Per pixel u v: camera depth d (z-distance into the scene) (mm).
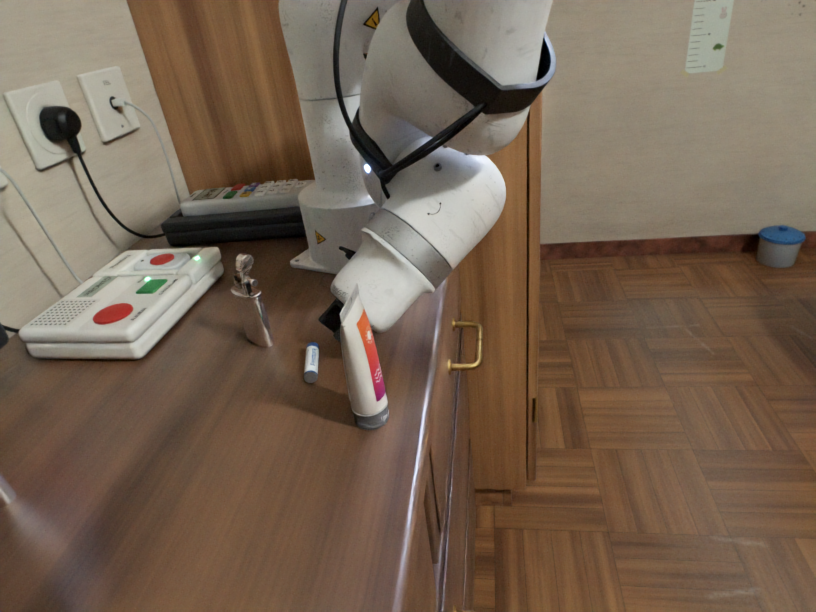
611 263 2153
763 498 1163
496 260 883
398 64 351
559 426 1418
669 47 1794
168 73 792
